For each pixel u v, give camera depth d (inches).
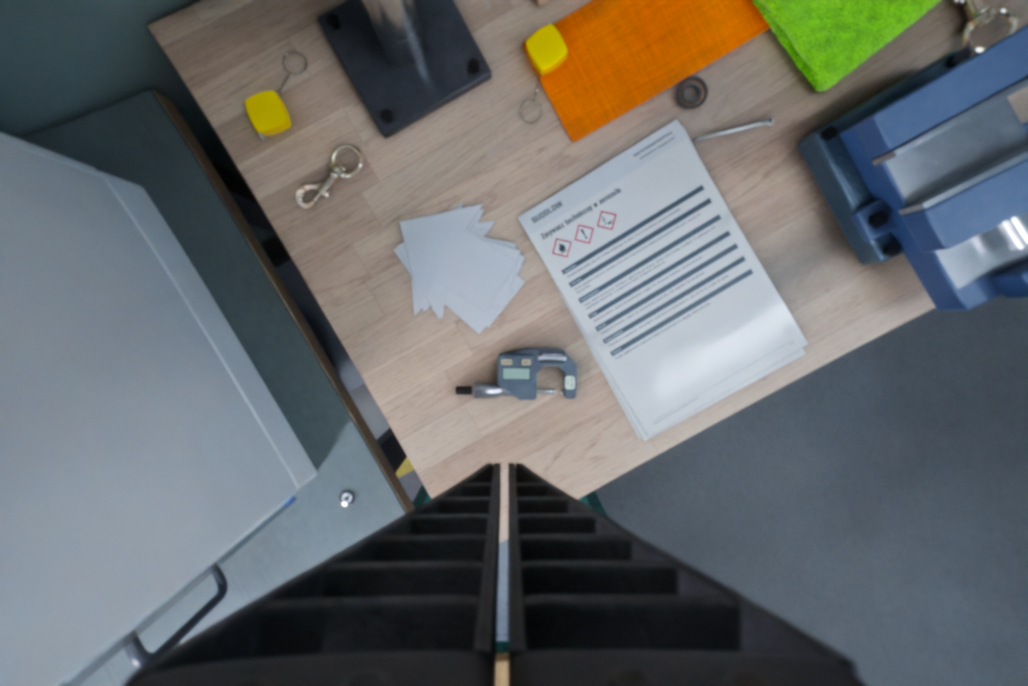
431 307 25.38
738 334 25.50
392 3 19.68
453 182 25.16
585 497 46.77
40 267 19.10
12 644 13.29
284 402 28.60
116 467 17.16
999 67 21.24
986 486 61.56
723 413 25.79
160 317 23.11
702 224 25.26
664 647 3.02
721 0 24.87
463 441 25.66
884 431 61.20
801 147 24.96
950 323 60.82
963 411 61.22
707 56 24.96
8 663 13.15
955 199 21.40
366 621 2.99
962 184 21.30
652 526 61.26
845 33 24.47
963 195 21.40
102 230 22.96
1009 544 61.81
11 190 20.30
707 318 25.45
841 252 25.55
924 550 61.77
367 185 25.10
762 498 61.31
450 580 3.46
